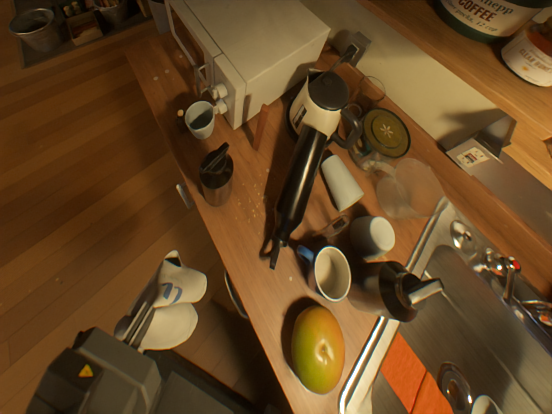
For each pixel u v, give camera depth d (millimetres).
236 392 956
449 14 432
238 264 577
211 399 835
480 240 673
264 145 767
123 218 1258
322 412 458
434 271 730
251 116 797
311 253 547
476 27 405
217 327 1058
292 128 793
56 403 200
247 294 547
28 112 1537
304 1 1021
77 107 1597
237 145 756
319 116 682
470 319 683
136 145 1494
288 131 798
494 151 613
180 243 1223
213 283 1145
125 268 1140
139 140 1515
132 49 941
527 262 656
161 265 501
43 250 1143
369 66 873
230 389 919
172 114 794
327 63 1015
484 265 627
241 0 830
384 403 580
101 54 1887
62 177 1338
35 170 1343
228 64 650
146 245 1201
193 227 1271
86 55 1863
